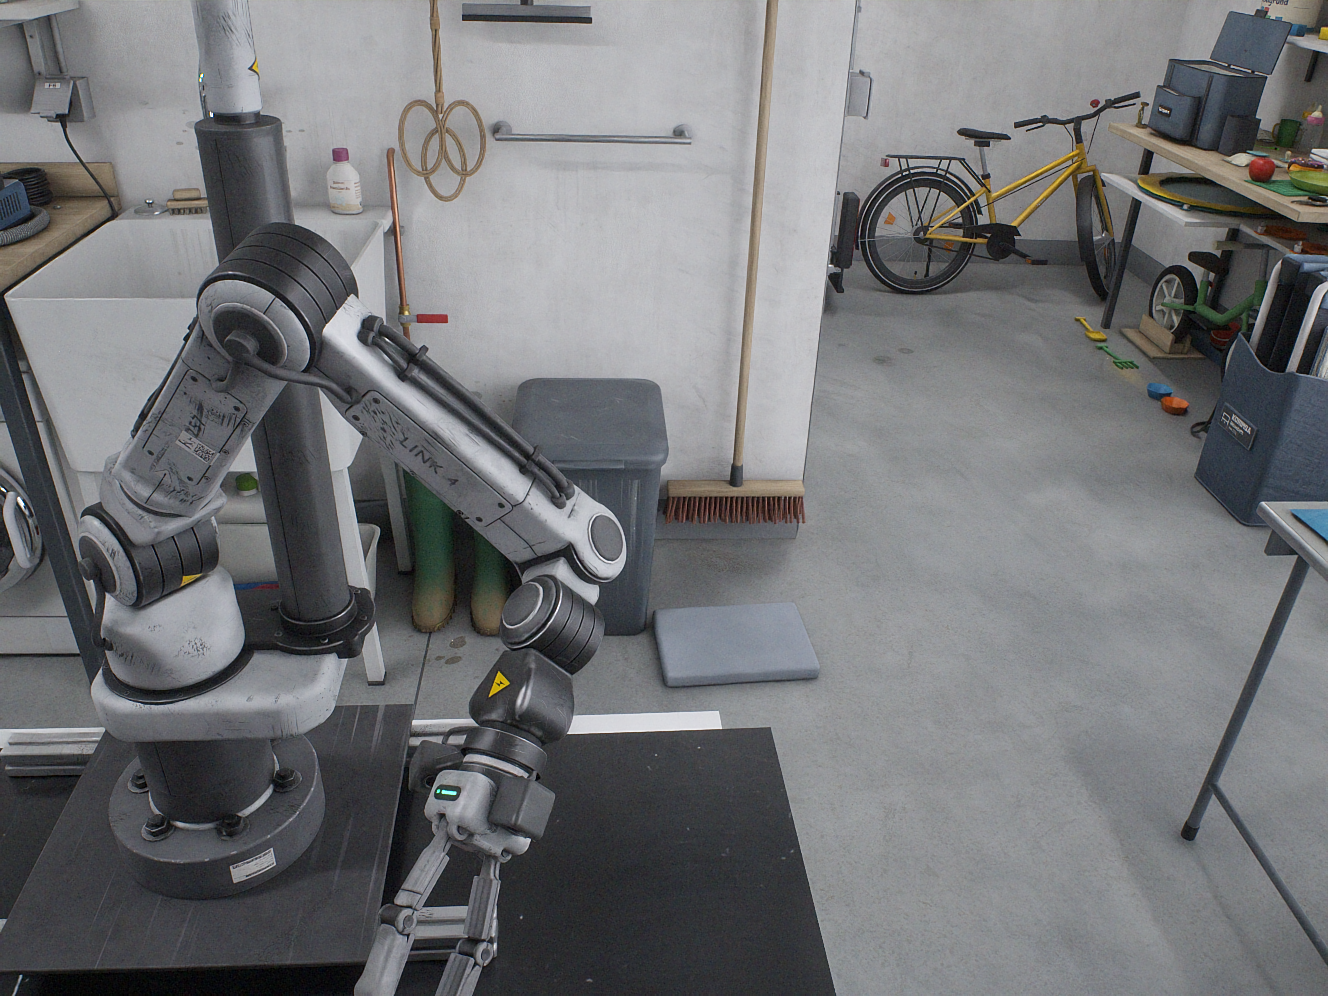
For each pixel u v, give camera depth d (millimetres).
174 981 796
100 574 712
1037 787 1985
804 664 2224
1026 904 1749
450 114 2138
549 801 534
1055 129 4566
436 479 587
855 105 2193
